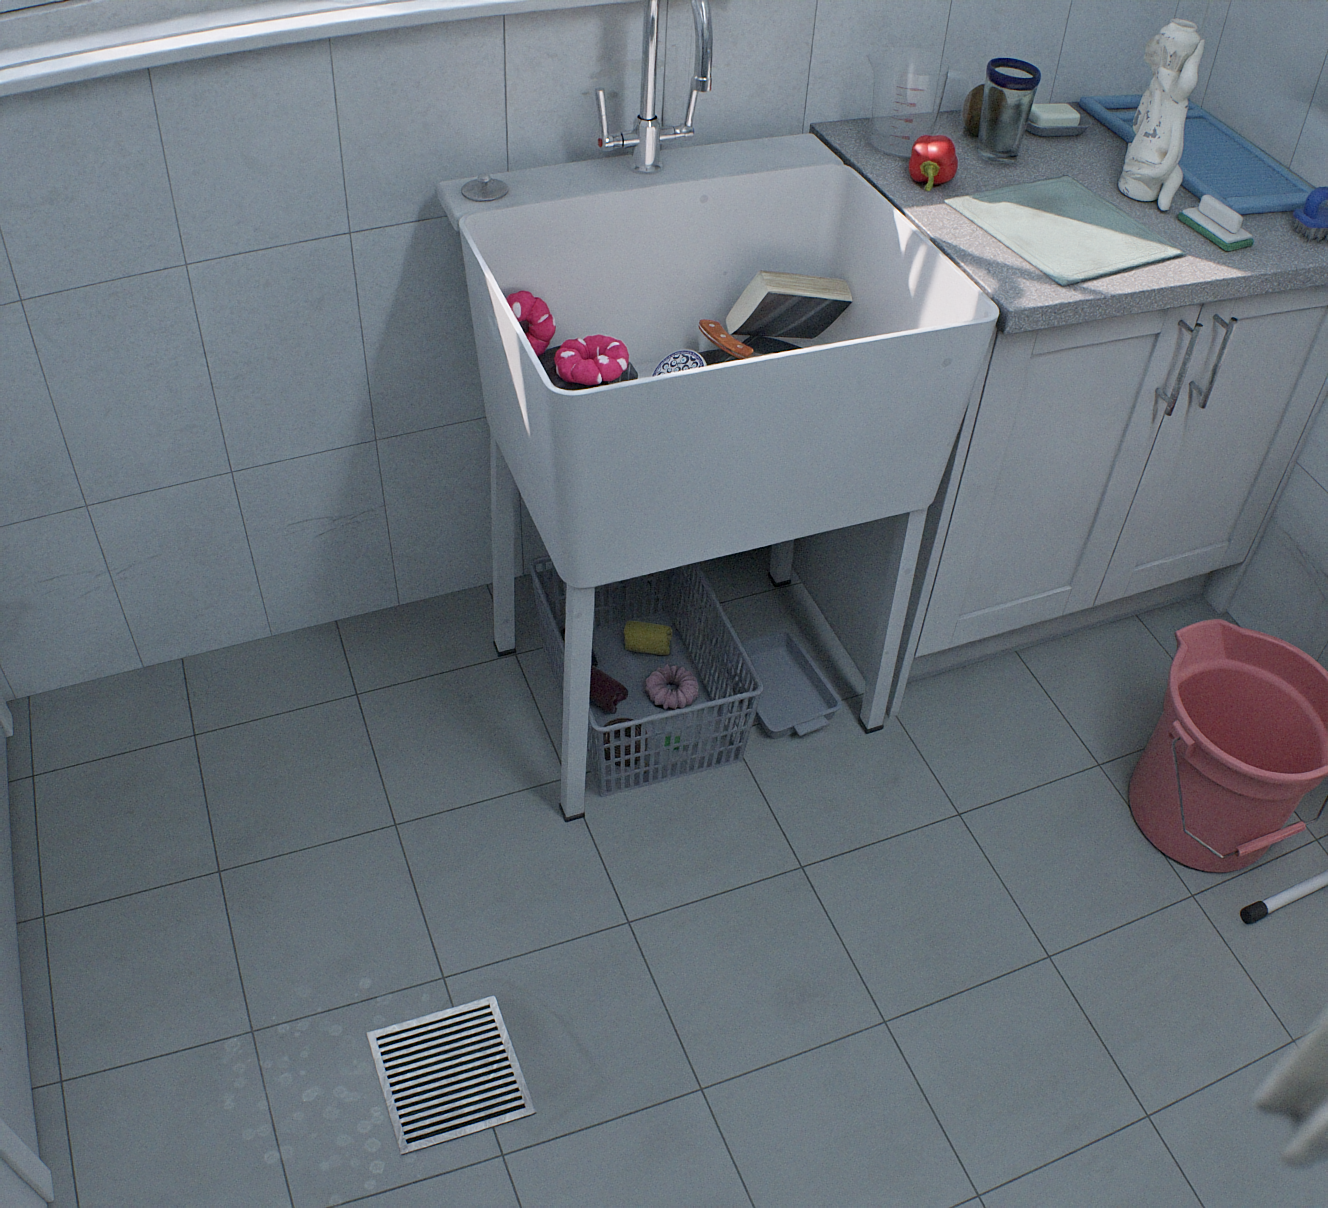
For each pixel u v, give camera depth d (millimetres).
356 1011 1836
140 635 2227
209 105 1628
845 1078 1800
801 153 1925
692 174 1853
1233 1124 1751
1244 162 2012
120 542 2072
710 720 2073
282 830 2053
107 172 1633
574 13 1737
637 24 1784
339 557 2286
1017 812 2150
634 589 2485
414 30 1667
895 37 1953
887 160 1927
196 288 1813
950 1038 1850
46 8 1512
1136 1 2057
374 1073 1768
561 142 1879
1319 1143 388
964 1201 1671
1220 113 2176
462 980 1884
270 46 1560
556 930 1954
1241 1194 1673
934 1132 1744
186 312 1834
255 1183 1637
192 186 1700
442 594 2449
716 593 2487
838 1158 1713
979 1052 1834
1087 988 1914
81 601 2122
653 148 1824
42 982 1822
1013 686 2353
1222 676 2112
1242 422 2091
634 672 2331
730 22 1835
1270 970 1939
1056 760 2234
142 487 2016
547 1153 1701
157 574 2150
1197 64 1712
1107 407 1922
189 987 1841
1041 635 2420
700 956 1935
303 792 2109
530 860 2042
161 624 2229
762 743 2234
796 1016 1869
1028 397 1837
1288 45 1973
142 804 2070
